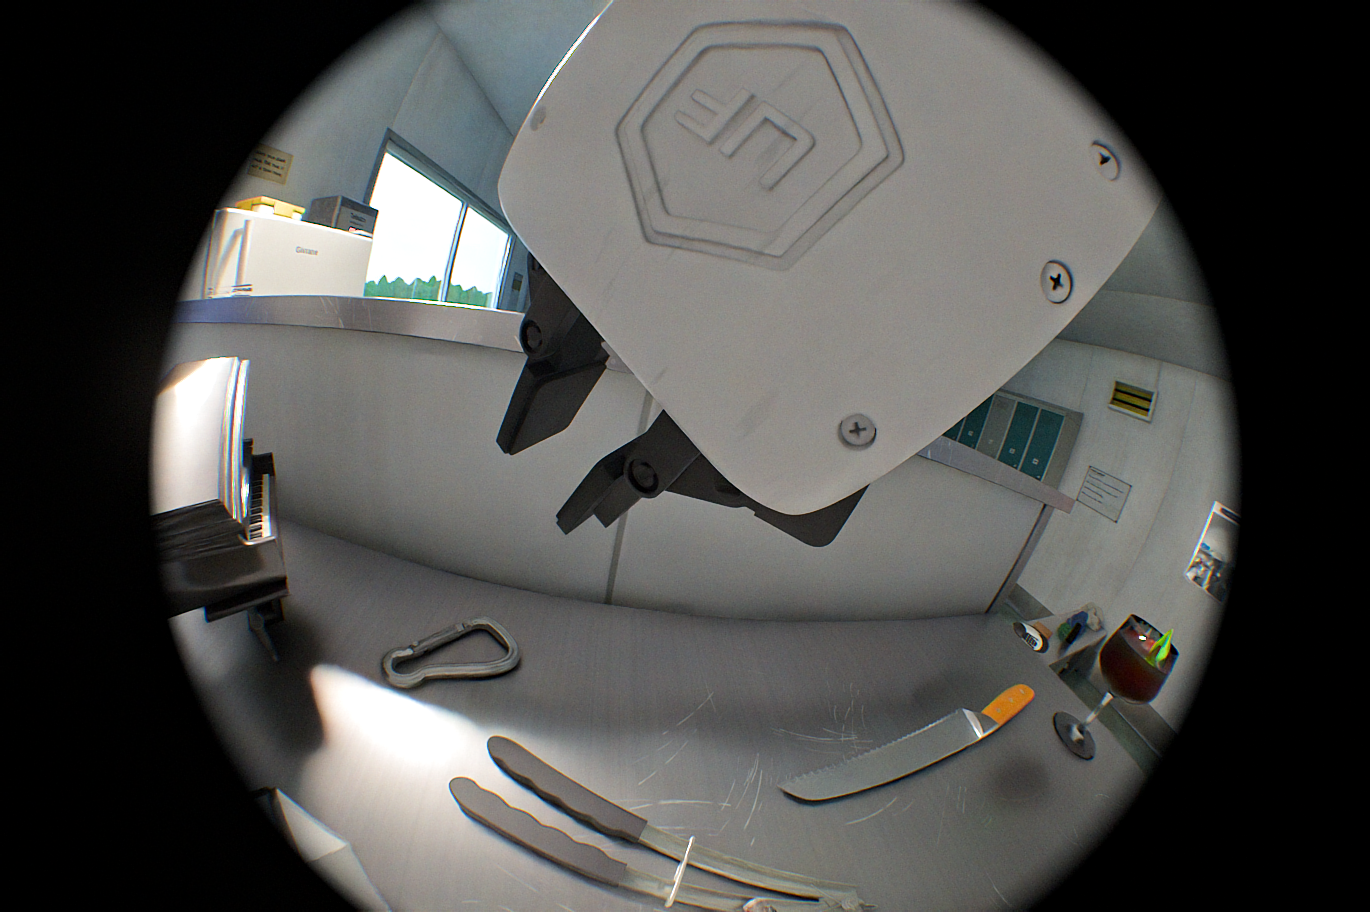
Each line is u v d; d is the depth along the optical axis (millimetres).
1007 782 162
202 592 63
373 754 110
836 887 104
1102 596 1714
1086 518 2038
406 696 154
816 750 204
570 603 292
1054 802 127
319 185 613
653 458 83
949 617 411
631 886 96
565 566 306
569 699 204
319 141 482
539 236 55
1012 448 2667
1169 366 1194
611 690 222
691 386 54
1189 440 1043
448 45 715
